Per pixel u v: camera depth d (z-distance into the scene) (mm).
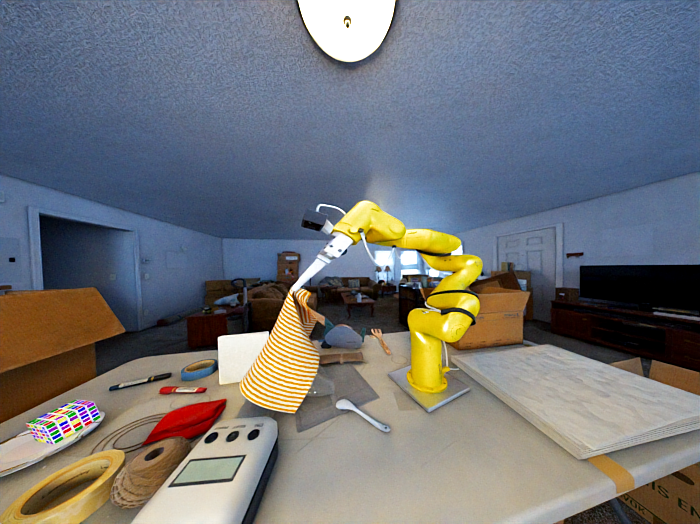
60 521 255
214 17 615
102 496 288
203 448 296
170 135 1155
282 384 312
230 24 634
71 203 2017
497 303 810
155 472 294
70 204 2009
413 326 563
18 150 1280
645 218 1972
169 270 3280
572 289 2289
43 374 558
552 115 1037
